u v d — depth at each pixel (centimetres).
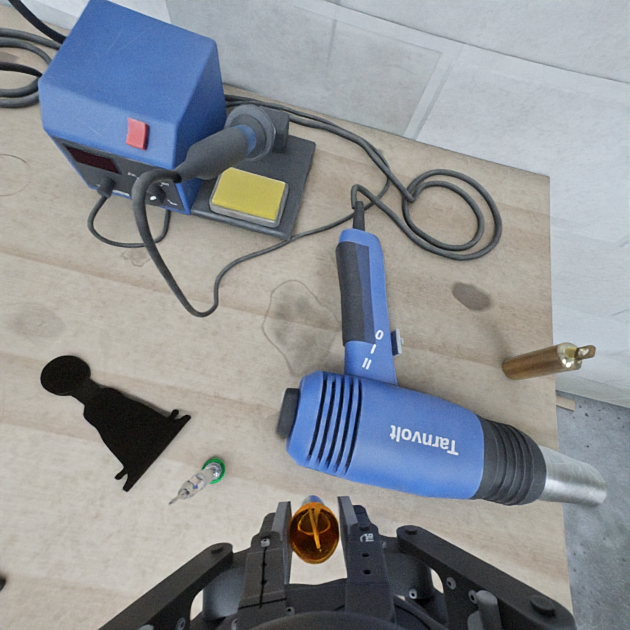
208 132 34.7
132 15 30.8
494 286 38.6
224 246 35.6
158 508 27.4
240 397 31.0
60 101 27.7
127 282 32.9
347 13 33.9
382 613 7.9
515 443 26.5
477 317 37.0
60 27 41.5
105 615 25.1
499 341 36.5
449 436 24.6
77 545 26.1
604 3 30.3
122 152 28.8
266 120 28.1
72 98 27.5
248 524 27.9
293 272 35.7
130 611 10.0
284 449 30.1
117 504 27.2
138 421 28.6
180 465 28.6
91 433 28.5
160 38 30.5
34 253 32.6
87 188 35.5
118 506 27.1
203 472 23.0
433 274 38.0
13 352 29.6
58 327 30.8
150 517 27.2
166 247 34.6
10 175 34.8
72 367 29.4
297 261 36.2
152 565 26.3
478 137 42.7
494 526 30.5
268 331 33.3
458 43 34.3
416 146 43.8
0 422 27.9
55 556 25.8
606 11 30.7
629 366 99.2
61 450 27.8
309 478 29.6
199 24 37.7
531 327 37.6
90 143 28.7
